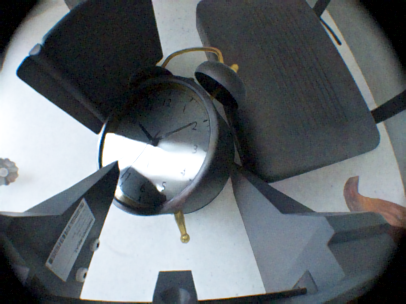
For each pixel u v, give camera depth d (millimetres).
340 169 174
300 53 163
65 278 68
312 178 172
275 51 163
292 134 144
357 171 174
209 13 172
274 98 151
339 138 145
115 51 136
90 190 86
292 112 149
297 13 176
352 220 55
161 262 152
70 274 72
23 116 181
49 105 184
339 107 151
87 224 84
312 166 139
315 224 59
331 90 155
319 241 57
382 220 55
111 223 159
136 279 149
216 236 158
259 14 174
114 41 129
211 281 150
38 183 165
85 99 132
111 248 154
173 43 204
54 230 63
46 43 88
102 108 160
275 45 165
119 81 159
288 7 178
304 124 147
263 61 160
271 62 160
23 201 160
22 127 178
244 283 150
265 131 144
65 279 68
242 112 148
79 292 78
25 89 189
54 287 60
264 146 141
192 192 98
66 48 100
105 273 149
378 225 53
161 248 155
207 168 98
